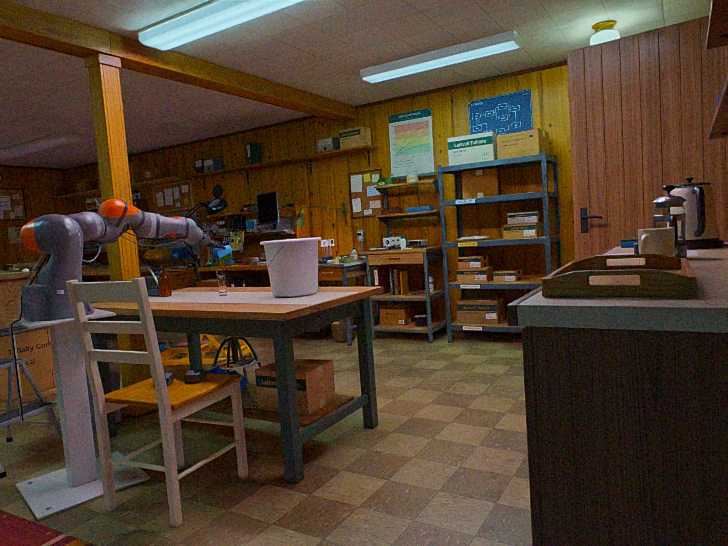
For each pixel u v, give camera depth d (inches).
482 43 142.88
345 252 221.04
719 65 106.27
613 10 129.88
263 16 118.64
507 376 138.02
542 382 34.50
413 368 152.26
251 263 209.14
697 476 30.45
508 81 179.55
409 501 78.90
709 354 29.53
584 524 34.04
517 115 179.08
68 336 89.54
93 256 311.36
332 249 224.30
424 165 198.53
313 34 131.54
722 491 29.88
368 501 79.75
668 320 30.40
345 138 206.19
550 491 34.97
